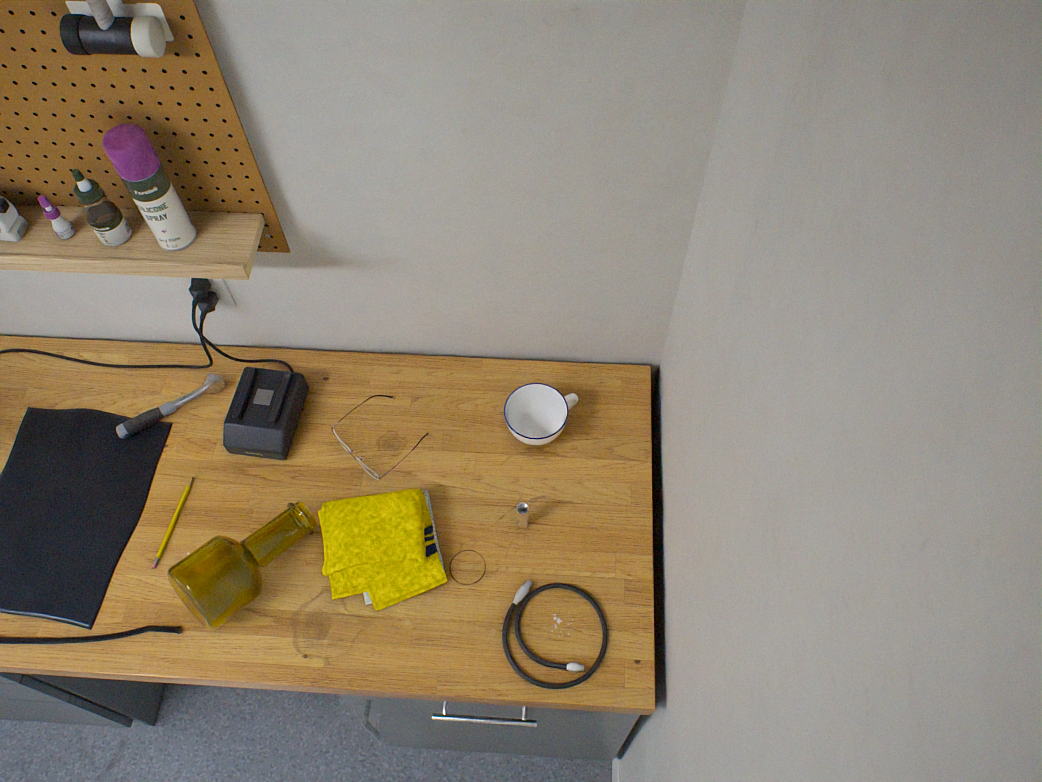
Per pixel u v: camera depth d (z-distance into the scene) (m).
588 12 0.968
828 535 0.577
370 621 1.342
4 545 1.416
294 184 1.242
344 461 1.483
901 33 0.491
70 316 1.589
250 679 1.302
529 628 1.332
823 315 0.611
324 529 1.391
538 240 1.313
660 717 1.357
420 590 1.359
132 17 0.969
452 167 1.191
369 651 1.319
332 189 1.246
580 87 1.058
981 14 0.396
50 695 1.693
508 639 1.324
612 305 1.445
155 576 1.387
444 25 0.995
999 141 0.373
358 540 1.359
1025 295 0.346
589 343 1.549
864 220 0.537
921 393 0.440
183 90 1.077
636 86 1.051
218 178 1.211
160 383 1.571
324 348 1.626
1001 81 0.374
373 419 1.524
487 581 1.371
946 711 0.396
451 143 1.153
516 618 1.331
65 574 1.389
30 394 1.565
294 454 1.492
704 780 0.970
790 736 0.643
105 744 2.108
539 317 1.489
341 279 1.433
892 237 0.489
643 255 1.327
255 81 1.085
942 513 0.410
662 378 1.545
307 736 2.108
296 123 1.141
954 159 0.416
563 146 1.144
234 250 1.235
